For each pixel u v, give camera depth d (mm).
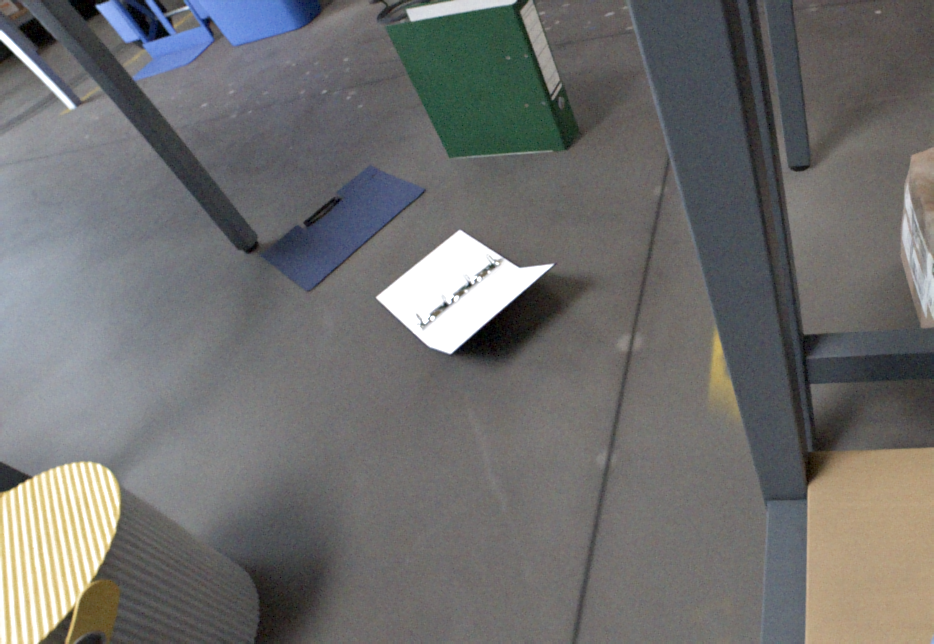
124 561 636
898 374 665
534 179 1331
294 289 1271
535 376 992
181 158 1220
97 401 1180
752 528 771
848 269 1004
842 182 1135
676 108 303
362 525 877
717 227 353
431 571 812
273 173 1631
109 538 621
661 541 783
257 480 966
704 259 371
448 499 879
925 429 806
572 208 1241
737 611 710
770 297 388
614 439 891
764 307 395
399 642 756
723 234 356
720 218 349
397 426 982
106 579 613
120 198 1785
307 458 975
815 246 1049
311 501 920
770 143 477
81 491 674
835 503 540
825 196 1121
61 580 598
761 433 497
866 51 1403
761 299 390
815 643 470
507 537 825
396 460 940
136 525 668
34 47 3363
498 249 1208
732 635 694
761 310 397
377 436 977
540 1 1977
